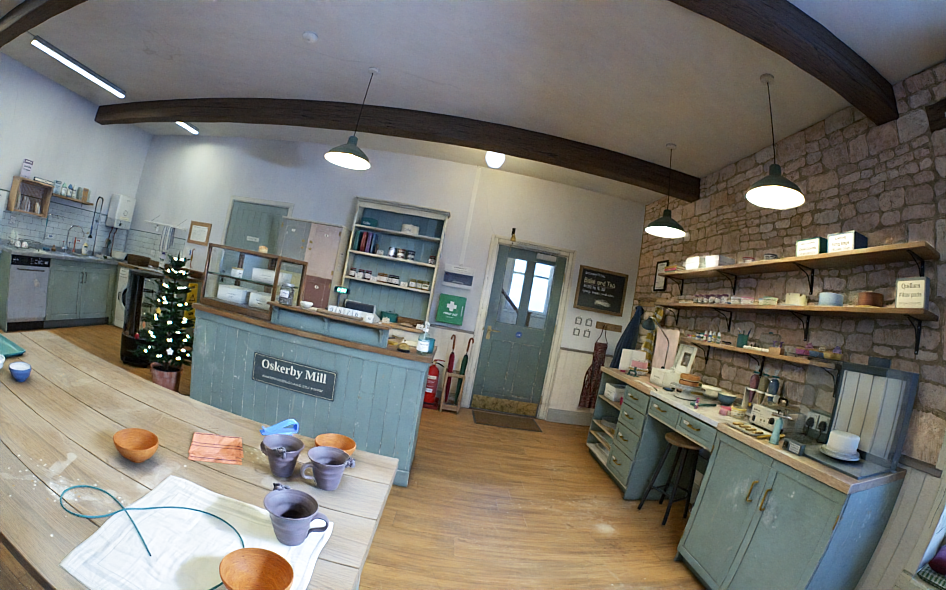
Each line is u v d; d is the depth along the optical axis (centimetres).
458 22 199.3
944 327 81.3
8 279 205.7
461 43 221.4
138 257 399.0
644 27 166.3
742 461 147.4
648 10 152.2
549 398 460.5
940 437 70.5
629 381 295.6
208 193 455.9
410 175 463.5
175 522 50.3
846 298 152.8
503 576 156.2
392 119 334.2
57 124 263.2
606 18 168.7
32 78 197.1
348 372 237.5
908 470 81.6
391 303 450.8
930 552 51.7
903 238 111.9
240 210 457.1
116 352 305.0
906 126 101.7
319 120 332.9
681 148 293.4
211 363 234.8
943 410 73.0
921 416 85.8
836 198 164.8
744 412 184.1
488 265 461.7
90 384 85.0
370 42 230.4
